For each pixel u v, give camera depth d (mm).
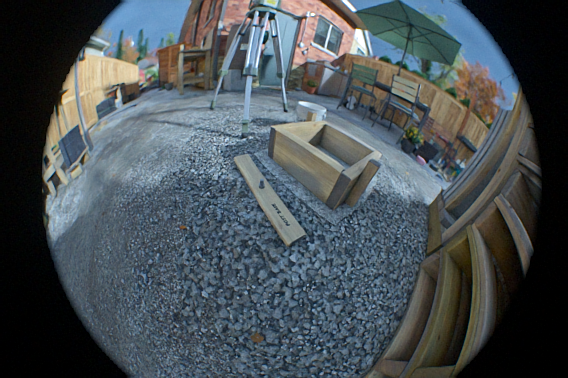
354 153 663
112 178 316
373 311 234
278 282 280
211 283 242
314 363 137
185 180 439
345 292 274
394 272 321
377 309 236
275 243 354
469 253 152
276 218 387
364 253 366
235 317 200
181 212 345
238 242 334
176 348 89
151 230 270
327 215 449
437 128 2421
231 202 413
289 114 1211
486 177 194
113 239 181
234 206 405
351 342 175
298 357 147
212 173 490
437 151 1106
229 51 657
